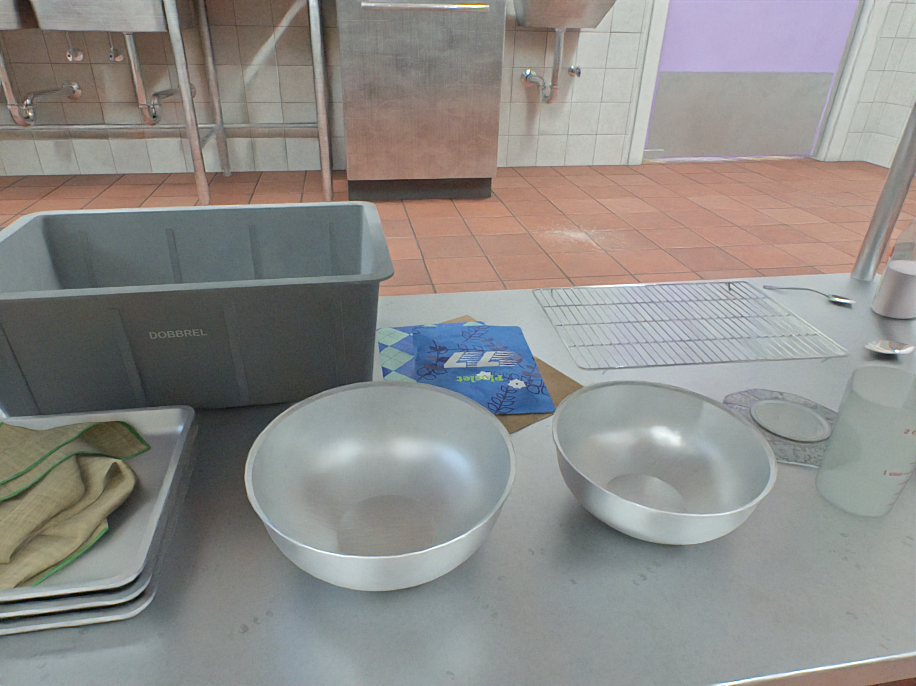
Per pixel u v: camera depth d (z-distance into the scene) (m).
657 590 0.536
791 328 0.994
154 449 0.635
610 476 0.660
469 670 0.468
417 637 0.491
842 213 2.474
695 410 0.664
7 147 2.669
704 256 2.001
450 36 2.172
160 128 2.661
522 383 0.825
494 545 0.578
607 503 0.534
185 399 0.743
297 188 2.640
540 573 0.550
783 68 3.129
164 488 0.551
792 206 2.557
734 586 0.542
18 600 0.465
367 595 0.526
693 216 2.394
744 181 2.922
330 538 0.572
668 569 0.557
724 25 2.977
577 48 2.868
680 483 0.648
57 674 0.458
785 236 2.201
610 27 2.846
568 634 0.497
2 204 2.343
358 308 0.715
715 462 0.643
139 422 0.657
